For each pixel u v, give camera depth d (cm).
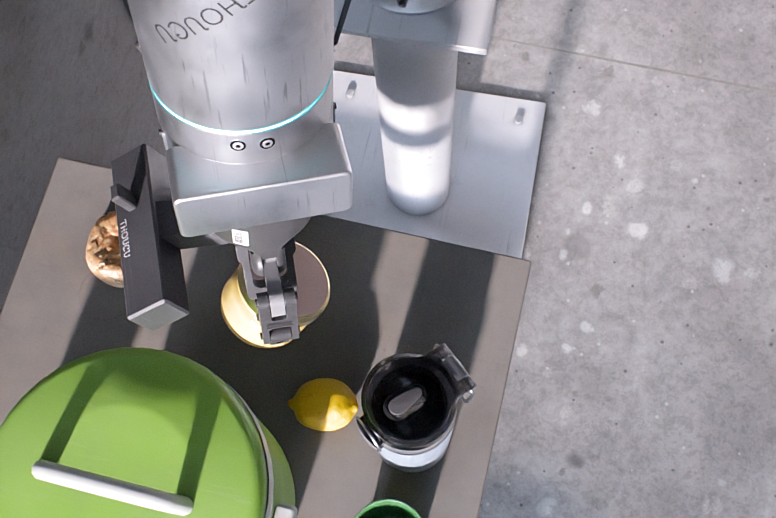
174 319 59.4
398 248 105.8
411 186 175.3
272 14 41.8
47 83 115.0
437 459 93.3
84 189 109.6
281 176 49.7
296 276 70.4
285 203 51.0
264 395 101.6
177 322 104.4
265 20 41.9
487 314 103.1
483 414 99.9
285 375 102.1
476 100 197.2
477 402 100.3
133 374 72.2
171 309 58.3
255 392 101.7
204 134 48.3
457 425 99.7
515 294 103.6
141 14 43.1
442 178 176.6
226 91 45.1
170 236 60.2
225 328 103.9
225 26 41.6
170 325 104.3
